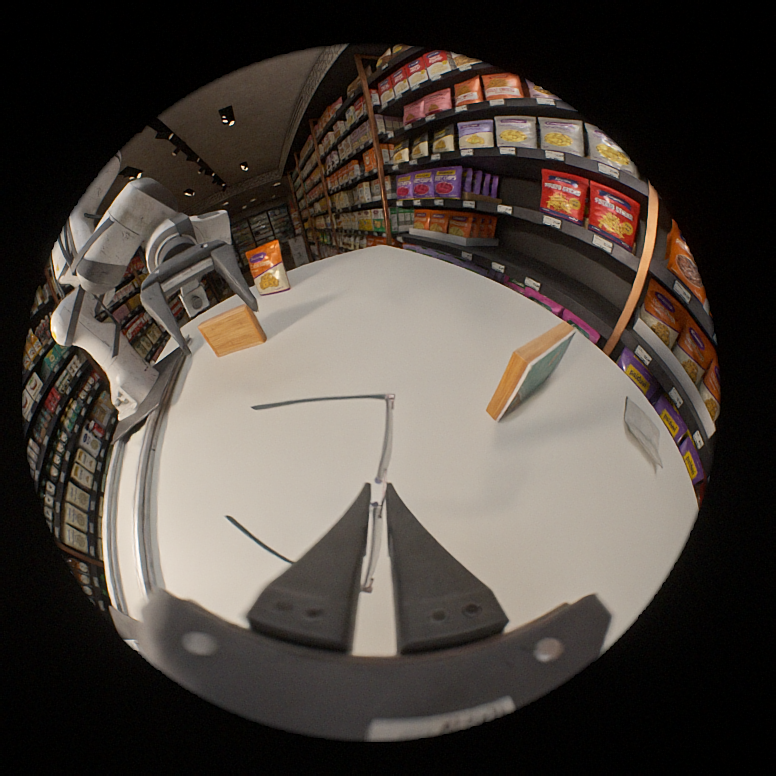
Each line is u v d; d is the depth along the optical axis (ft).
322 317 1.466
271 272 1.859
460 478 0.629
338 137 2.563
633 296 0.541
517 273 1.794
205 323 1.133
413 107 0.900
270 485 0.694
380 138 1.858
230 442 0.844
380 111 1.234
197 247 0.449
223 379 1.178
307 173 5.684
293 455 0.772
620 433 0.519
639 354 0.703
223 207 10.001
